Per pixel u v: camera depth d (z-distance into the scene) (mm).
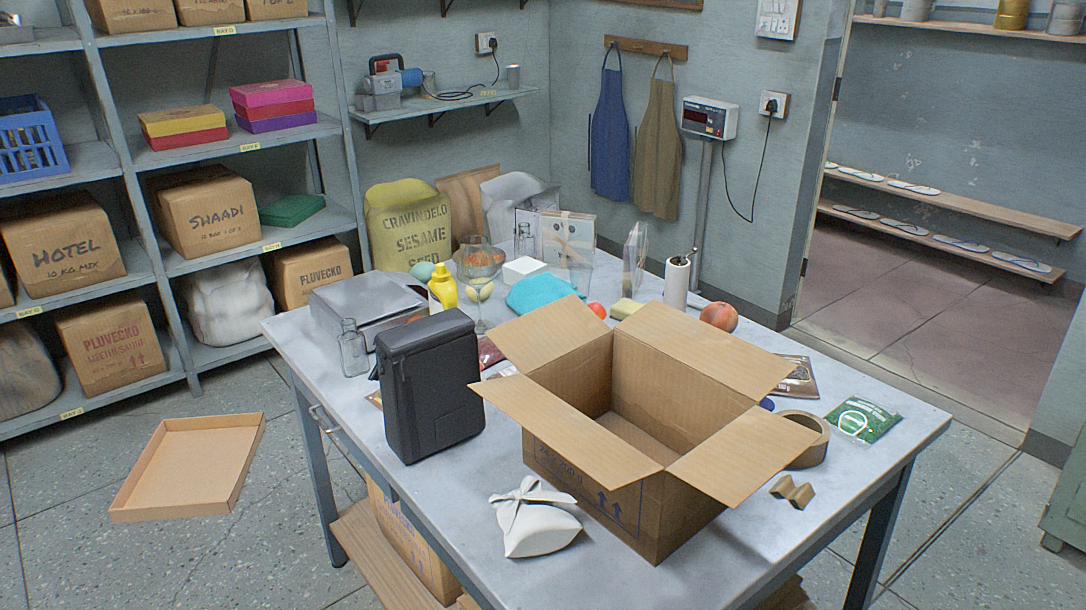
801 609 1575
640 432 1269
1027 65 3196
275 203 2986
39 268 2318
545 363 1150
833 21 2517
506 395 1035
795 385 1365
